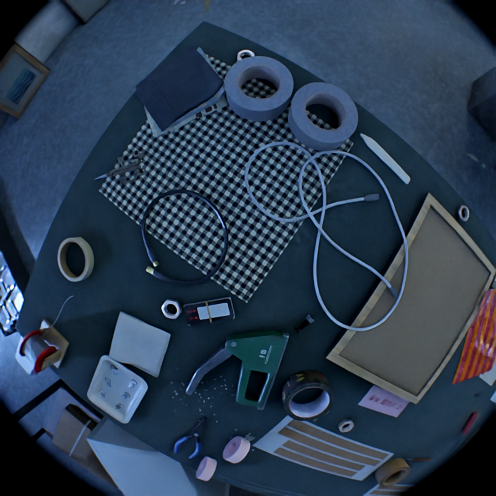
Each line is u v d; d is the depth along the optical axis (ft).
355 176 1.632
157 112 1.612
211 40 1.653
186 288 1.618
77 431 3.601
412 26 4.551
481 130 4.495
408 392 1.534
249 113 1.532
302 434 1.593
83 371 1.603
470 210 1.628
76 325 1.611
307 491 1.576
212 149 1.632
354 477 1.577
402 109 4.495
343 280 1.619
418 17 4.562
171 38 4.527
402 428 1.591
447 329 1.559
